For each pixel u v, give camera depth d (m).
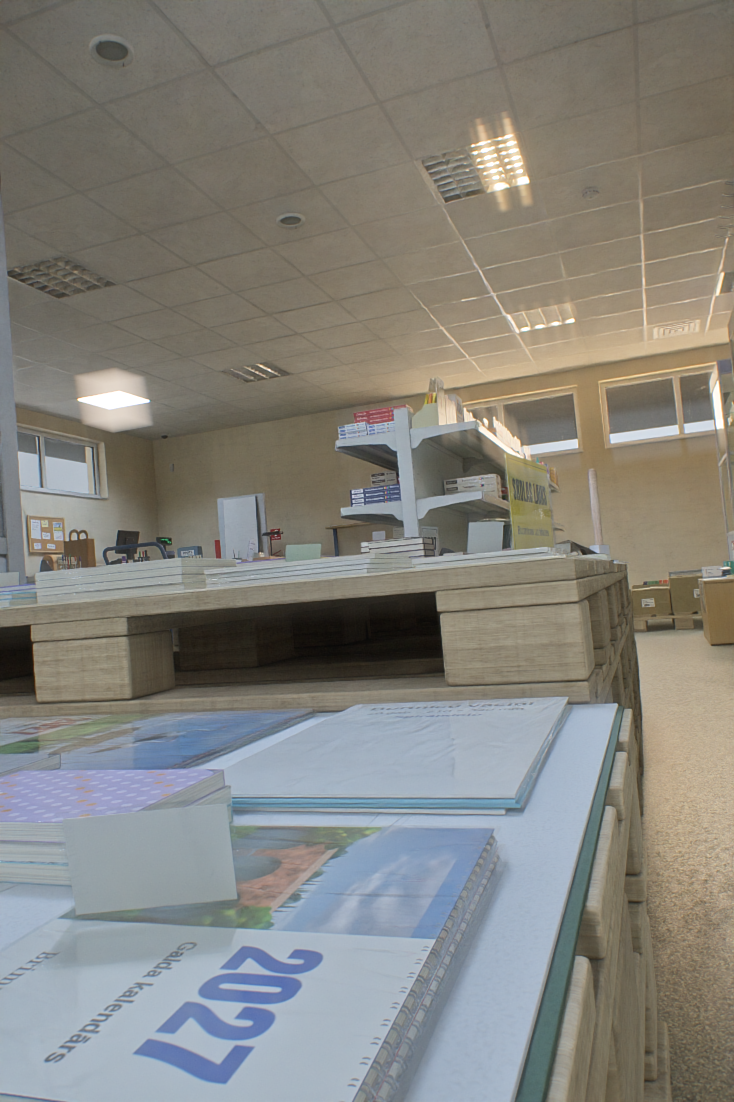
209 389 9.053
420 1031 0.224
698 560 9.077
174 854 0.289
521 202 5.170
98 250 5.333
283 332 7.323
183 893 0.292
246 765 0.574
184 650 1.317
